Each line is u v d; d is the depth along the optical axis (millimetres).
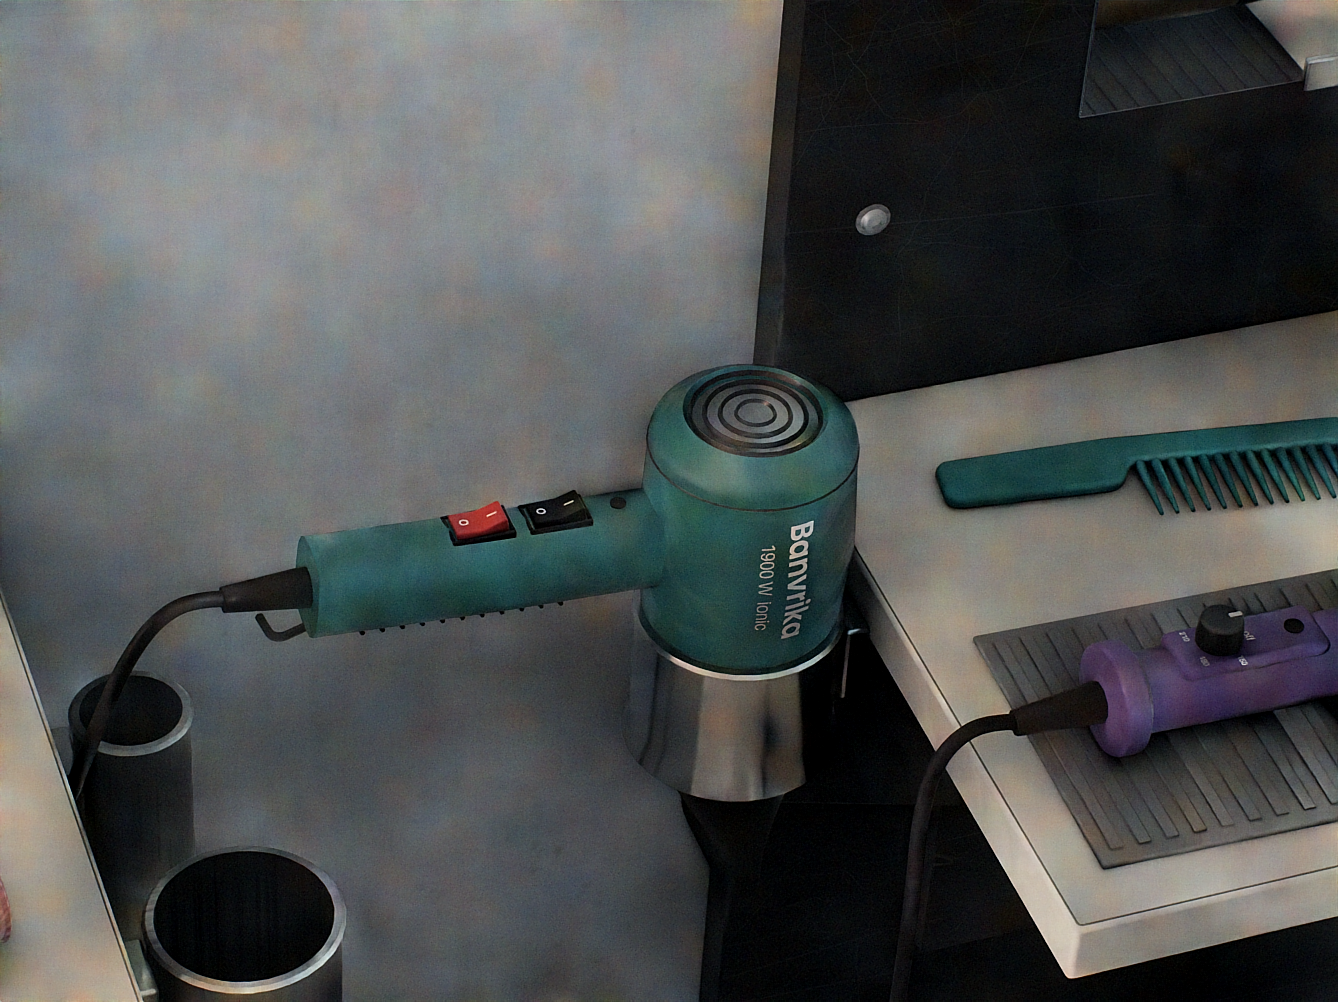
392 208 1644
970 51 1661
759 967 2003
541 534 1598
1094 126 1712
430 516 1763
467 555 1586
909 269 1729
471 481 1758
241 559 1741
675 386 1628
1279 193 1777
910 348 1760
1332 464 1741
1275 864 1555
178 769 1613
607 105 1648
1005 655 1633
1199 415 1770
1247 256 1796
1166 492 1721
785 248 1697
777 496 1583
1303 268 1814
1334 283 1827
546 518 1600
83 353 1637
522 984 1991
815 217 1690
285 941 1581
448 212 1656
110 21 1537
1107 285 1777
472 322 1699
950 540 1695
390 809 1876
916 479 1725
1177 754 1596
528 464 1764
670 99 1658
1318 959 2166
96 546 1707
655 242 1706
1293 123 1753
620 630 1852
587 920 1977
